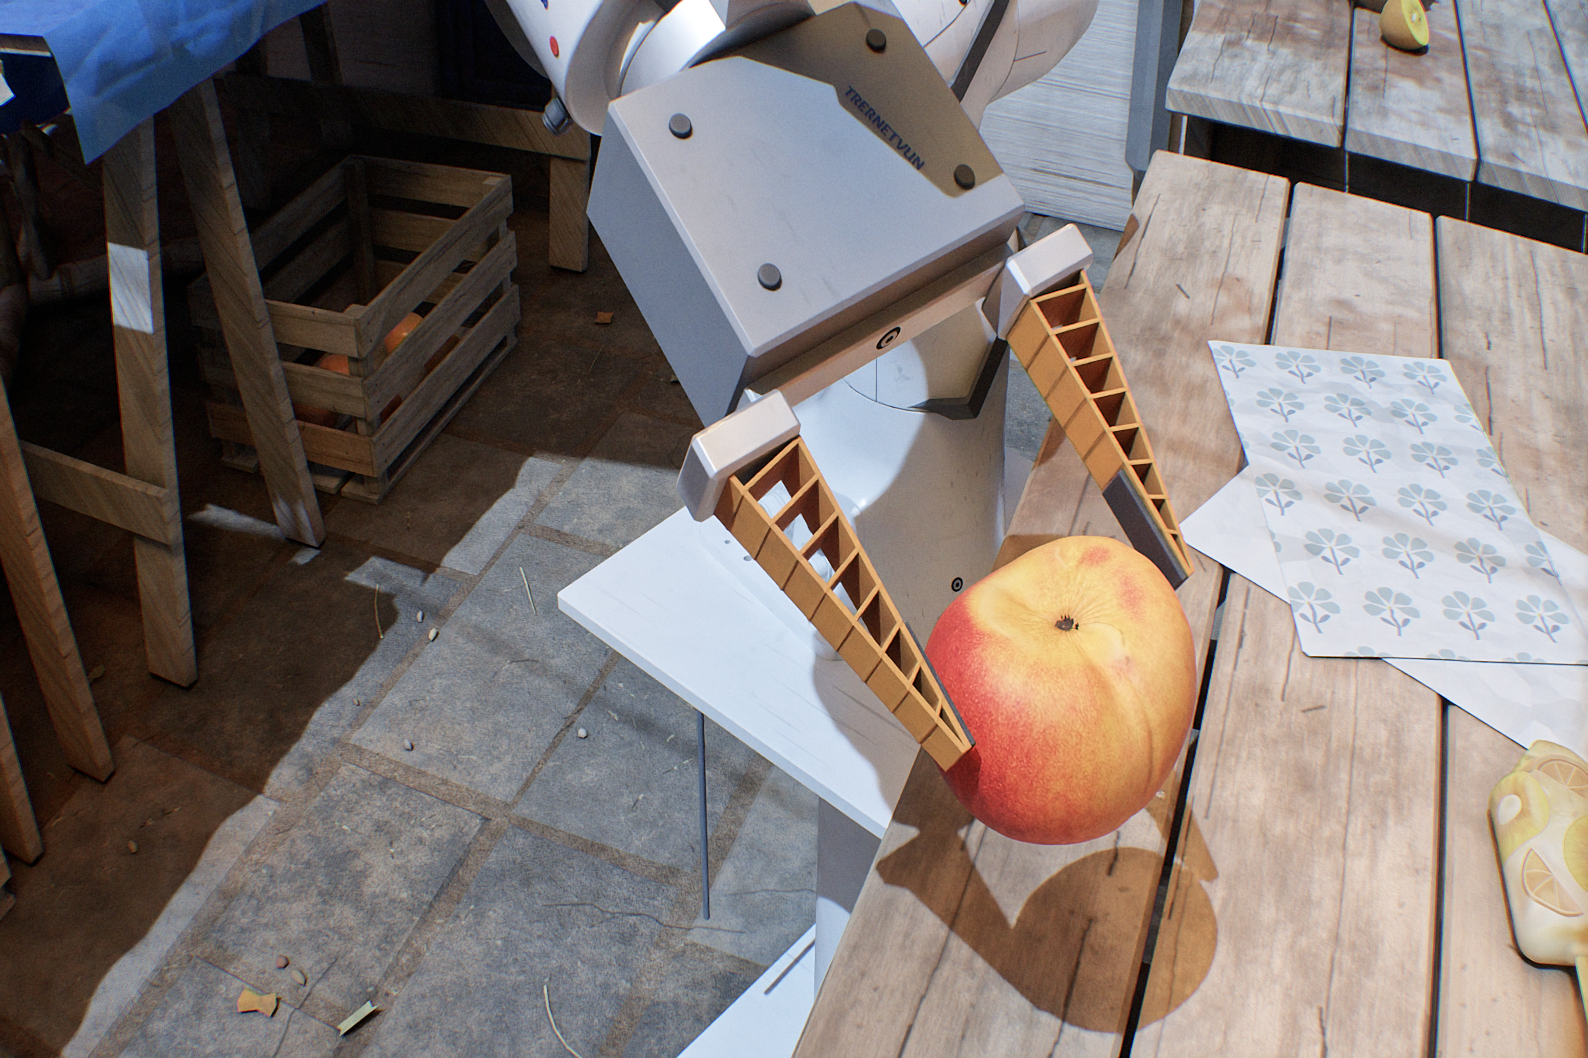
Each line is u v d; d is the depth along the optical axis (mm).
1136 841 577
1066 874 564
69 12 1385
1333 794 595
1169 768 390
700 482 378
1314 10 1326
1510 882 536
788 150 402
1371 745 617
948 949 537
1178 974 526
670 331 410
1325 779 602
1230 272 960
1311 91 1149
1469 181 1077
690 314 396
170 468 1704
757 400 384
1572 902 512
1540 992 511
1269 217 1031
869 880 563
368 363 2042
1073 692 371
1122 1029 511
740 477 382
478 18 3260
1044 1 797
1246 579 706
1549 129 1127
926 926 545
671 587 989
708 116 399
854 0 431
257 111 2821
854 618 373
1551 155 1081
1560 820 545
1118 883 561
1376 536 731
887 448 891
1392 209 1053
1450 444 802
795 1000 1469
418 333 2147
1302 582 700
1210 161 1215
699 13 404
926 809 591
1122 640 382
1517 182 1063
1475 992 513
